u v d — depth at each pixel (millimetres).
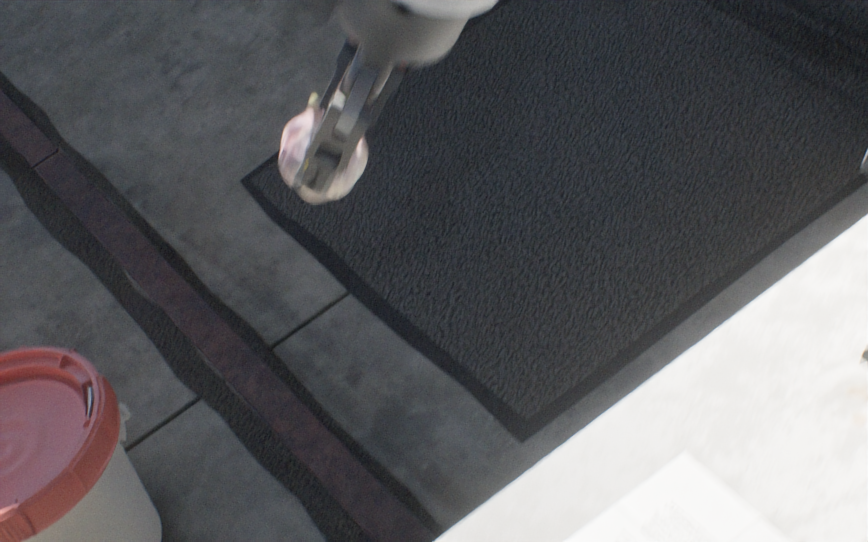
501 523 1383
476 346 2801
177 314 3067
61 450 2555
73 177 3433
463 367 2778
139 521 2653
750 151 2913
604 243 2870
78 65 3703
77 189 3402
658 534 1331
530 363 2741
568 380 2693
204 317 3040
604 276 2820
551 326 2781
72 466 2482
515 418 2674
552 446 2616
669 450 1382
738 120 2972
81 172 3438
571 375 2698
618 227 2886
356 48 1128
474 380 2752
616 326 2739
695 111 3020
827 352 1400
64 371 2638
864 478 1309
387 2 1073
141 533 2657
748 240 2778
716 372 1421
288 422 2809
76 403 2614
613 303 2774
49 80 3698
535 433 2643
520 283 2867
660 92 3081
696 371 1428
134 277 3170
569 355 2728
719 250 2782
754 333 1437
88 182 3407
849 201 2770
